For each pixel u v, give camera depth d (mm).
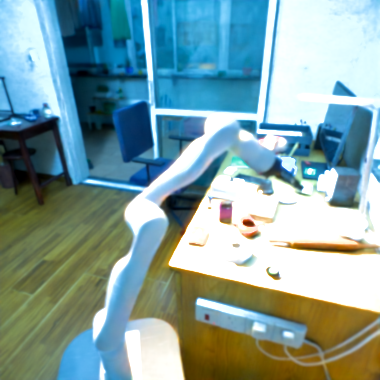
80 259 2028
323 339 858
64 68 2687
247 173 1520
